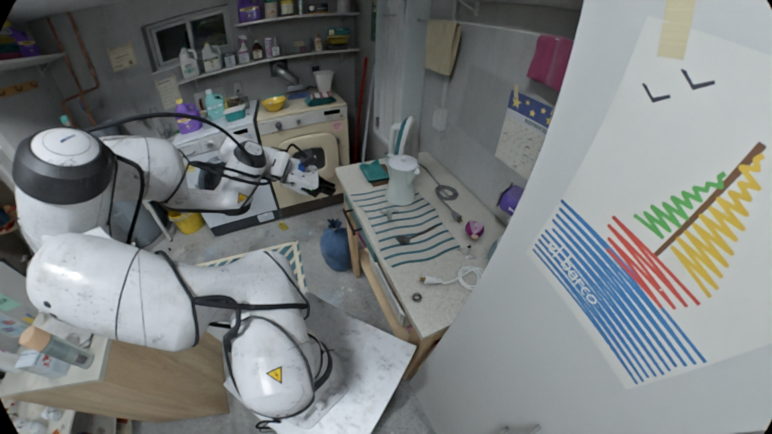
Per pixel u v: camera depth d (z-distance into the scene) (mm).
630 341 148
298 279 1690
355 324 637
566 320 229
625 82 119
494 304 362
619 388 154
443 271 776
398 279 748
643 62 100
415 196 1056
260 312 261
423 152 1361
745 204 61
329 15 1578
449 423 701
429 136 1324
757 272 55
